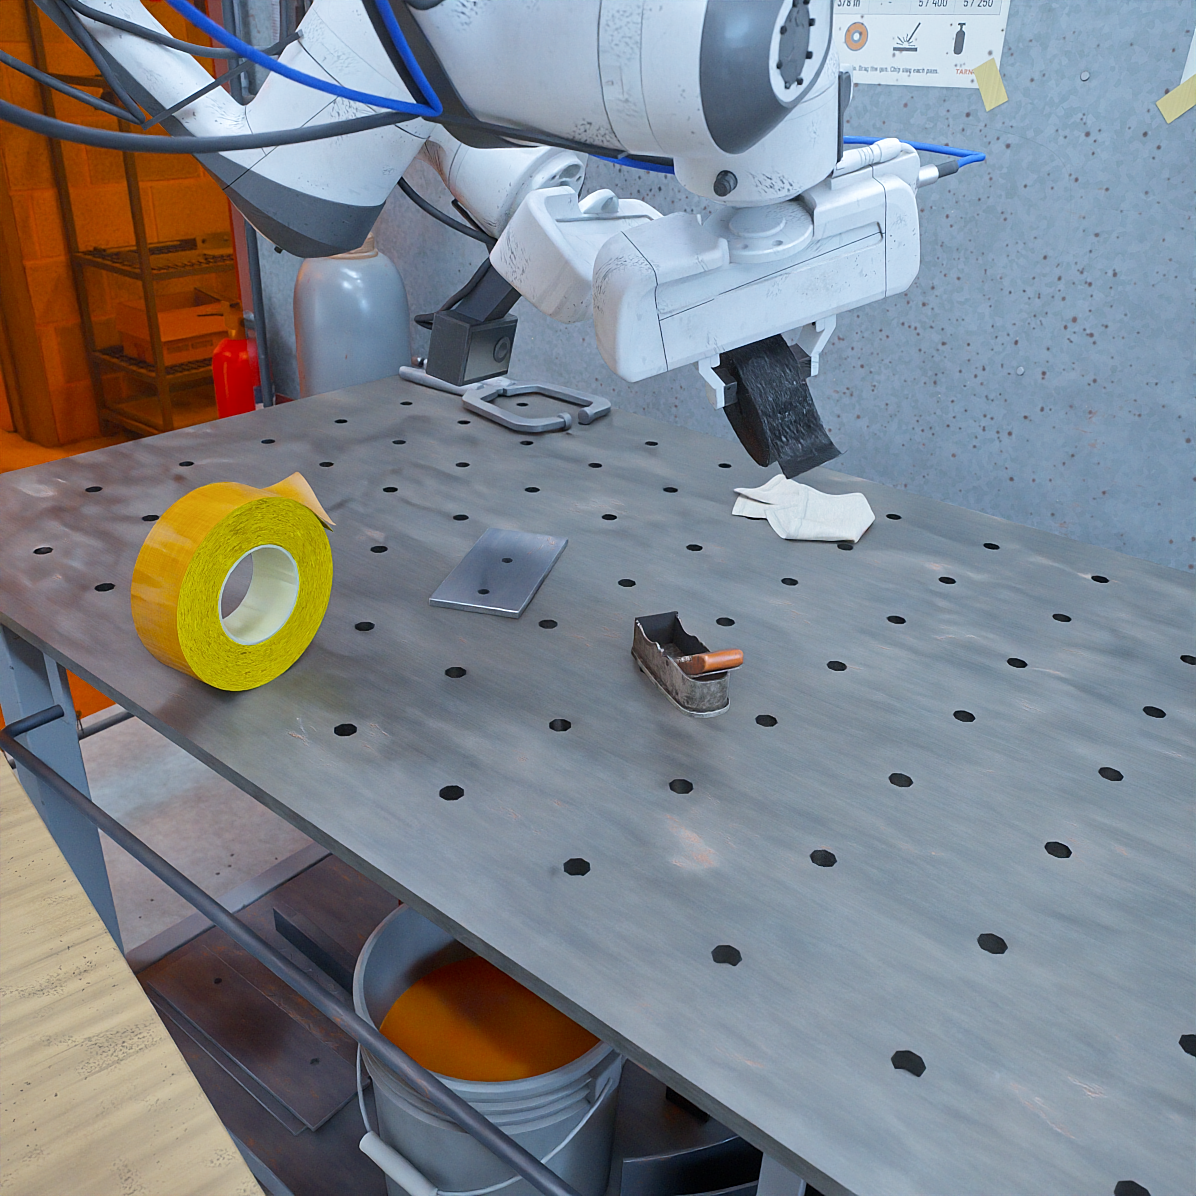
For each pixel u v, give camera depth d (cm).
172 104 65.4
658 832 65.5
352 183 67.7
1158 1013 54.7
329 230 69.0
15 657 106.9
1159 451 117.6
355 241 71.3
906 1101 49.5
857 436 139.7
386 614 88.1
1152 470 118.7
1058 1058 52.0
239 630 77.7
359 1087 101.6
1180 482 117.3
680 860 63.3
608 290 61.5
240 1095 117.3
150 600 70.7
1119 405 118.6
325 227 68.7
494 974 111.3
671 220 62.7
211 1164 51.5
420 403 137.0
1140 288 113.5
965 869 63.7
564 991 54.4
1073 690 82.0
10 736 97.6
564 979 55.1
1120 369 117.3
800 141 55.4
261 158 66.5
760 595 93.8
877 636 88.2
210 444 121.0
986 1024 53.6
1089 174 112.9
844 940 58.3
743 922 59.1
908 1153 47.2
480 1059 102.1
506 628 86.8
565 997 54.2
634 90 45.5
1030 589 97.0
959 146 120.1
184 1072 55.9
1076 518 125.6
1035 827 67.4
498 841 64.2
